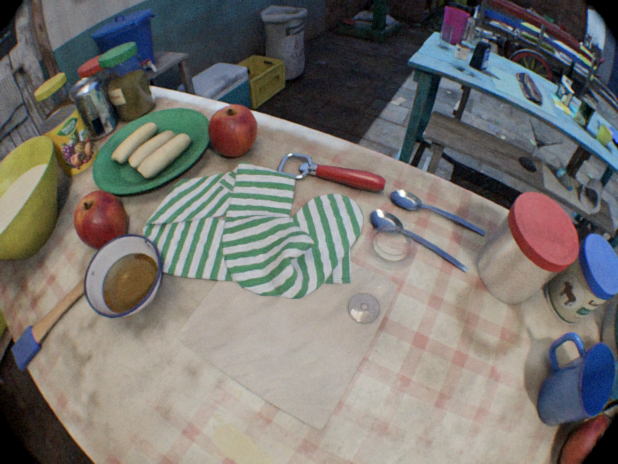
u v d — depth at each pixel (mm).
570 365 183
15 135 890
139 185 367
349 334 268
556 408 171
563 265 204
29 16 597
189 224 342
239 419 221
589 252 215
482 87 916
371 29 2892
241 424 219
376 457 199
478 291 289
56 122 340
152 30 1384
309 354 257
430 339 262
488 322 267
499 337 256
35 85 879
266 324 274
